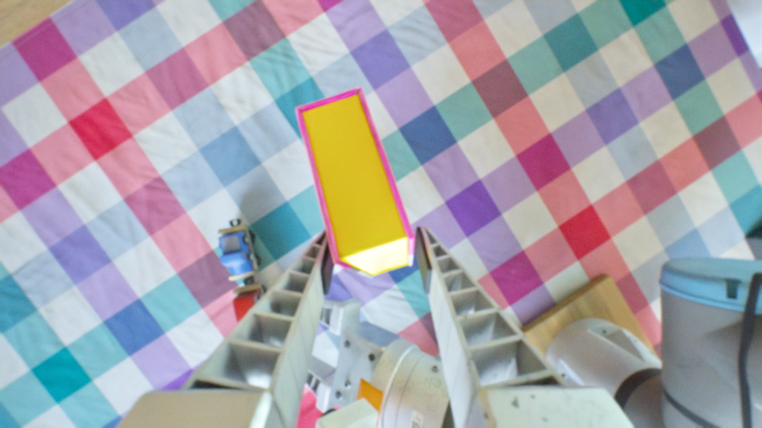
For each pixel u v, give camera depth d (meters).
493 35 0.347
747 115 0.370
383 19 0.339
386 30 0.340
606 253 0.370
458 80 0.348
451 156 0.352
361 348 0.219
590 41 0.354
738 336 0.177
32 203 0.330
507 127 0.354
